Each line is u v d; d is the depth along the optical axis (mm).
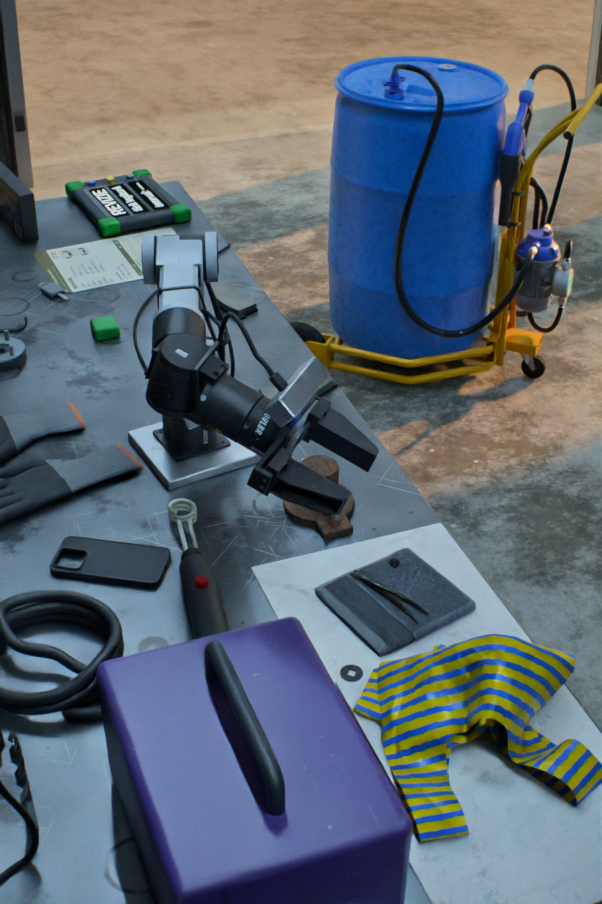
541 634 2757
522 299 3556
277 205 4886
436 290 3465
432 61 3560
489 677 1262
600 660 2683
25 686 1370
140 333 2085
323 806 1022
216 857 975
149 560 1551
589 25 7599
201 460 1733
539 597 2867
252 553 1581
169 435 1771
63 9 7846
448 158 3247
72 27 7415
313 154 5399
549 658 1299
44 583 1525
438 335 3484
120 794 1196
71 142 5545
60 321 2123
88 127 5727
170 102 6052
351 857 998
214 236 1428
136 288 2233
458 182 3293
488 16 7714
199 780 1045
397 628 1442
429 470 3310
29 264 2323
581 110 3179
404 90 3305
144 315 2142
